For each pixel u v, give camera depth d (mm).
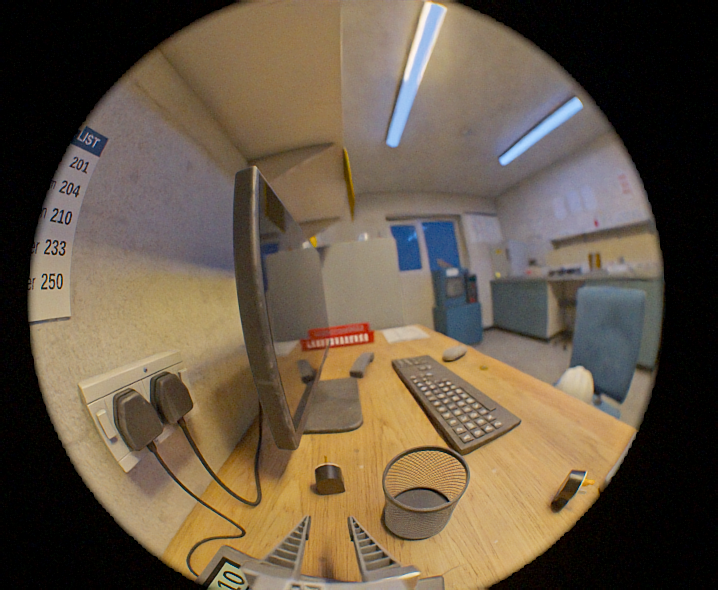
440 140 1401
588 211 805
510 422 205
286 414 171
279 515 129
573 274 1134
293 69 172
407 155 1730
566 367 962
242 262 160
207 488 143
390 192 2684
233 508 122
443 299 2374
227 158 340
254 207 160
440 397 346
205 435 205
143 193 131
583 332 383
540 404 211
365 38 338
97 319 77
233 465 211
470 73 457
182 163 195
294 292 280
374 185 2442
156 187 153
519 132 887
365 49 437
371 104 988
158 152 131
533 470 98
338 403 407
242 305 162
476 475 146
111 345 92
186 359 220
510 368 388
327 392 467
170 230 201
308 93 251
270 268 192
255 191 160
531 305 1835
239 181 156
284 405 172
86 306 61
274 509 138
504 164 1564
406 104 903
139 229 138
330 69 188
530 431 168
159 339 173
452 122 1093
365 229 2715
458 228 2886
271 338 174
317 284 529
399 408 369
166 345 185
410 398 400
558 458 82
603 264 759
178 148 172
